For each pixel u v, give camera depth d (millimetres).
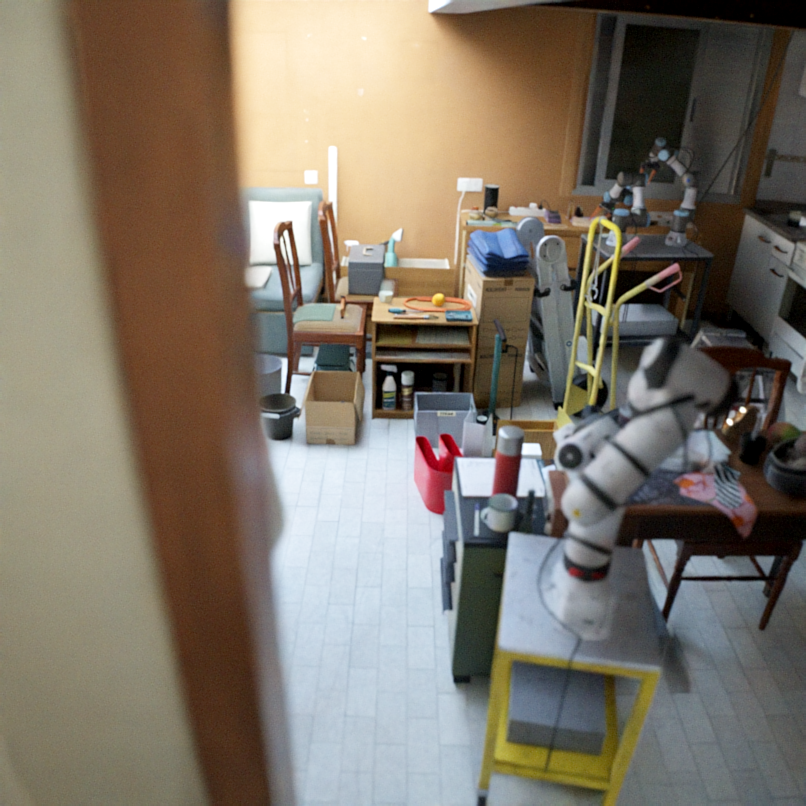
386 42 4450
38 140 446
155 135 434
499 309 3753
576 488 1561
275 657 762
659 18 4357
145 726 732
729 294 5228
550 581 1844
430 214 4996
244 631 643
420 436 3321
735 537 2082
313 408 3545
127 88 420
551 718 1883
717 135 4859
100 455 565
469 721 2237
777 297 4524
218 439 543
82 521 597
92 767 772
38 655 681
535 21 4384
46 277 492
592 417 1828
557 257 3653
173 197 453
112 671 690
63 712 724
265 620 698
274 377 3770
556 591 1767
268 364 3935
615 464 1530
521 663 2049
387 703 2289
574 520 1572
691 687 2365
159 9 399
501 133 4726
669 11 2525
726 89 4706
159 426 537
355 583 2778
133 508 590
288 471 3434
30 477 576
